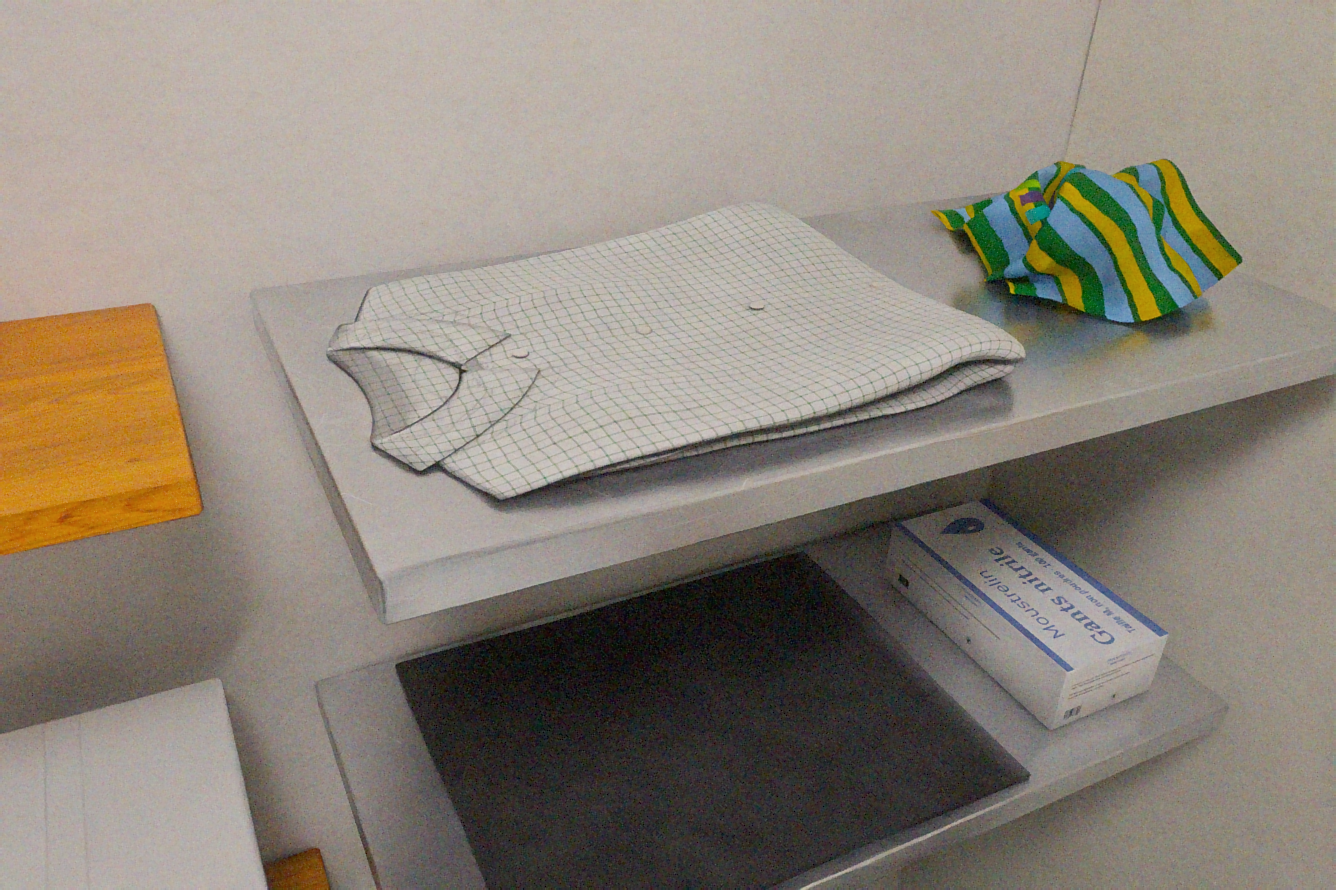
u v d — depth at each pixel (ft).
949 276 2.693
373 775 2.750
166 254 2.344
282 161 2.363
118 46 2.122
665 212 2.866
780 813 2.674
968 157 3.257
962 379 2.137
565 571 1.706
